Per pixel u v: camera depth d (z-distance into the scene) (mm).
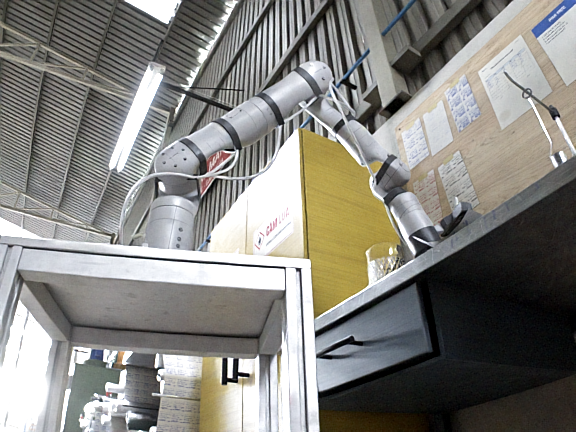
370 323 828
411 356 714
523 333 844
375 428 1201
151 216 849
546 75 1275
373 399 942
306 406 565
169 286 629
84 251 615
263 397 869
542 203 578
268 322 817
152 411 2590
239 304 786
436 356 739
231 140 958
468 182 1462
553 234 652
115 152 3583
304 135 1682
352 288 1424
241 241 1879
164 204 850
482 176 1417
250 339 933
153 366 2858
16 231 12303
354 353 843
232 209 2089
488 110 1462
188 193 942
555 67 1248
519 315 868
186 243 833
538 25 1338
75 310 800
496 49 1490
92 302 768
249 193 1950
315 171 1612
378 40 2134
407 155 1786
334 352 898
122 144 3545
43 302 696
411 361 755
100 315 821
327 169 1655
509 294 844
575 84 1174
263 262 668
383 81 1999
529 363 807
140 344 876
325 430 1117
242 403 1480
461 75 1623
